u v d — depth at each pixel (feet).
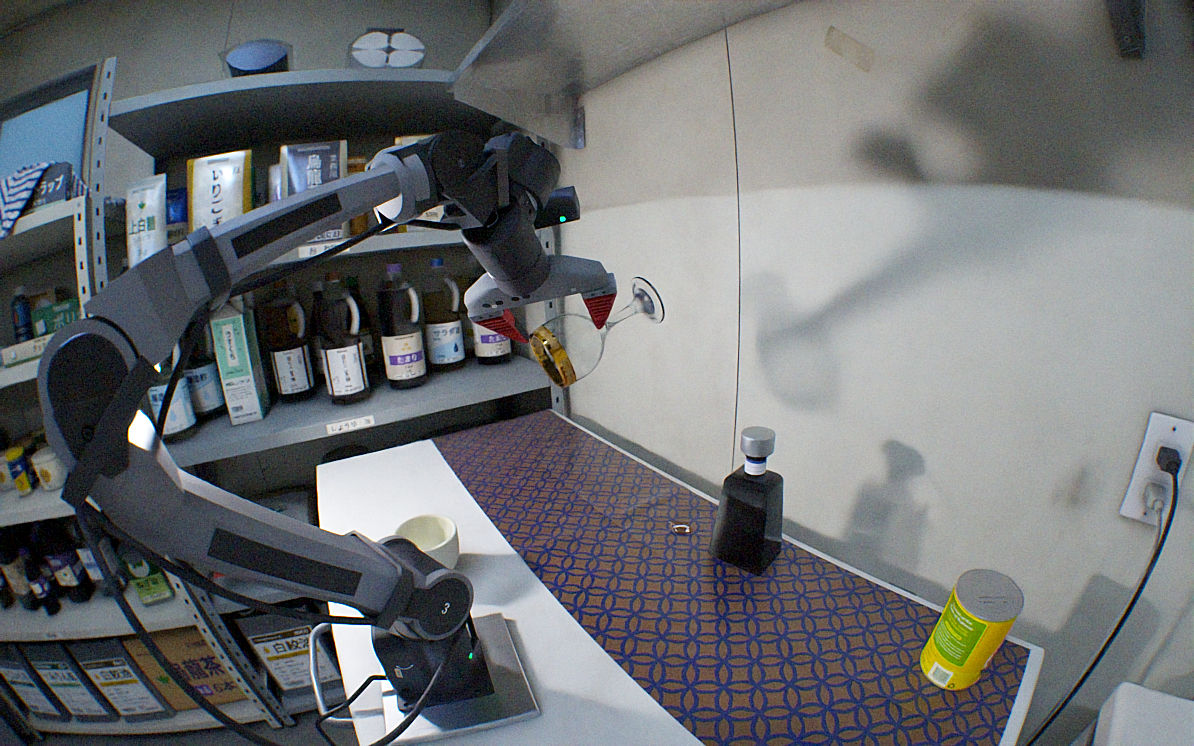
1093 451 0.893
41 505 1.289
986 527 1.276
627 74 2.582
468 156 0.979
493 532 1.987
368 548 0.932
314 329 3.837
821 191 1.734
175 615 2.050
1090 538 0.872
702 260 2.411
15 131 1.207
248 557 0.604
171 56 2.264
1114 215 0.737
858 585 1.428
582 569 1.721
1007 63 0.907
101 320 0.370
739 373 2.333
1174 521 0.549
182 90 1.686
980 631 0.783
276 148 3.251
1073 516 0.948
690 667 1.191
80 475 0.317
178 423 2.234
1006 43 0.877
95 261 1.542
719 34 1.935
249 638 2.538
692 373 2.636
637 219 2.797
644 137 2.588
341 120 3.138
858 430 1.783
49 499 1.392
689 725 0.971
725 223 2.225
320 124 3.096
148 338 0.428
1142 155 0.579
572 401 3.936
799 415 2.048
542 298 1.491
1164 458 0.580
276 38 2.908
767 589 1.508
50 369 0.279
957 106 1.135
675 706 1.045
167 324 0.460
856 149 1.545
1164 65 0.363
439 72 2.738
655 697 1.085
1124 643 0.618
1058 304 0.987
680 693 1.092
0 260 1.173
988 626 0.767
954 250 1.303
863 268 1.649
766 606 1.419
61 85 1.490
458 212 1.060
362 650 1.207
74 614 1.451
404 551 1.056
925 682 0.906
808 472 2.041
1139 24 0.352
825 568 1.566
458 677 1.045
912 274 1.470
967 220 1.232
